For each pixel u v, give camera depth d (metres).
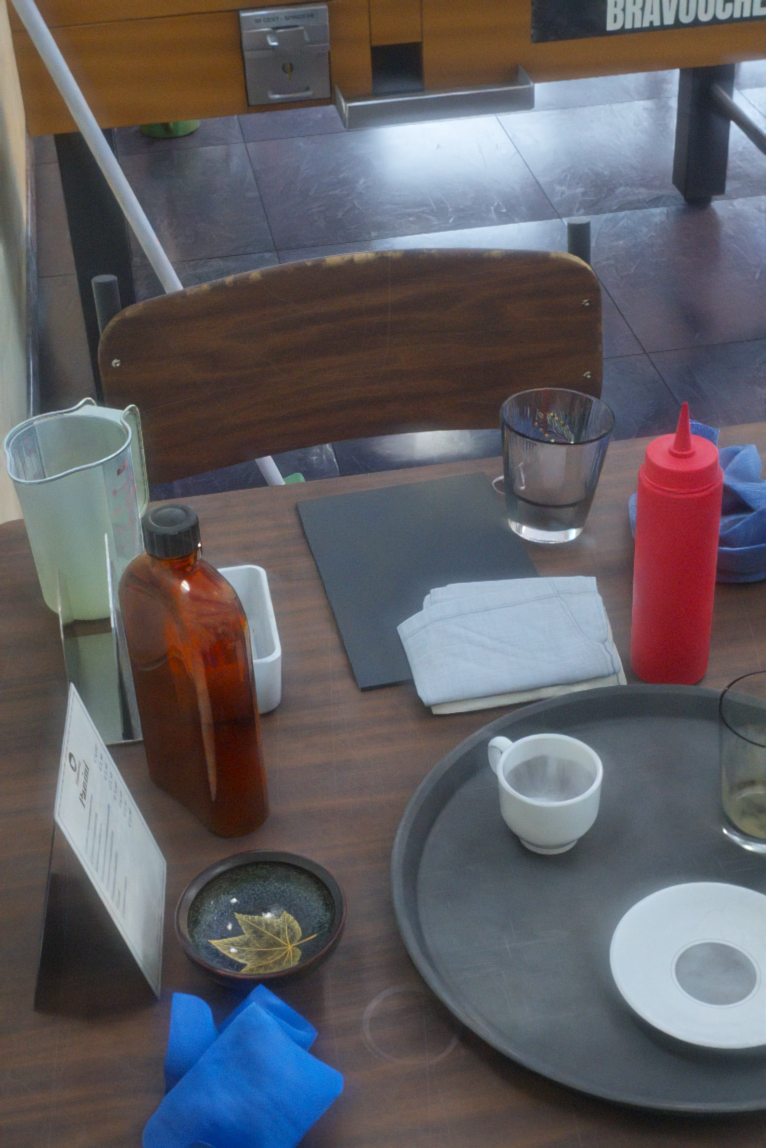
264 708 1.109
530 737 1.003
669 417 2.840
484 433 2.822
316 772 1.070
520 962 0.932
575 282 1.532
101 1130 0.860
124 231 2.687
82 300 2.744
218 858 1.012
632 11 2.587
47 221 3.593
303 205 3.607
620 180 3.645
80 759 0.903
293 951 0.935
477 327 1.545
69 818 0.860
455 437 2.816
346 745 1.089
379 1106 0.865
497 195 3.607
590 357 1.568
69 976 0.943
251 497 1.330
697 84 3.355
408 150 3.829
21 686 1.151
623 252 3.358
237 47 2.512
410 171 3.731
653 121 3.910
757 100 3.989
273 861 0.959
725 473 1.283
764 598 1.197
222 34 2.497
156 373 1.499
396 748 1.085
